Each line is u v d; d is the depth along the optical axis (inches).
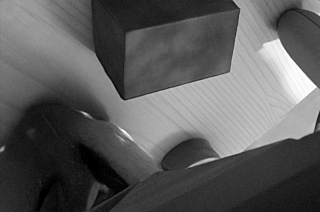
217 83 16.38
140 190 3.10
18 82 12.80
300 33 14.53
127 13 11.27
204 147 17.48
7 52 12.06
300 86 18.65
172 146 17.44
